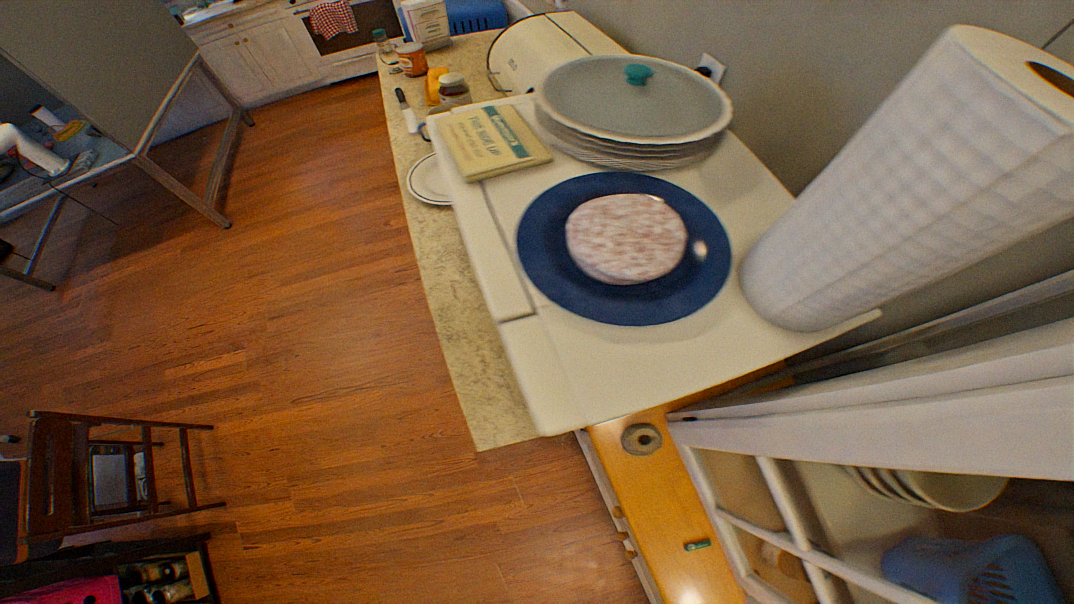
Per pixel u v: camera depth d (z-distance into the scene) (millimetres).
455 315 661
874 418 199
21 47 690
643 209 345
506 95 961
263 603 1024
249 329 1607
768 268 298
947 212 144
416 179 795
